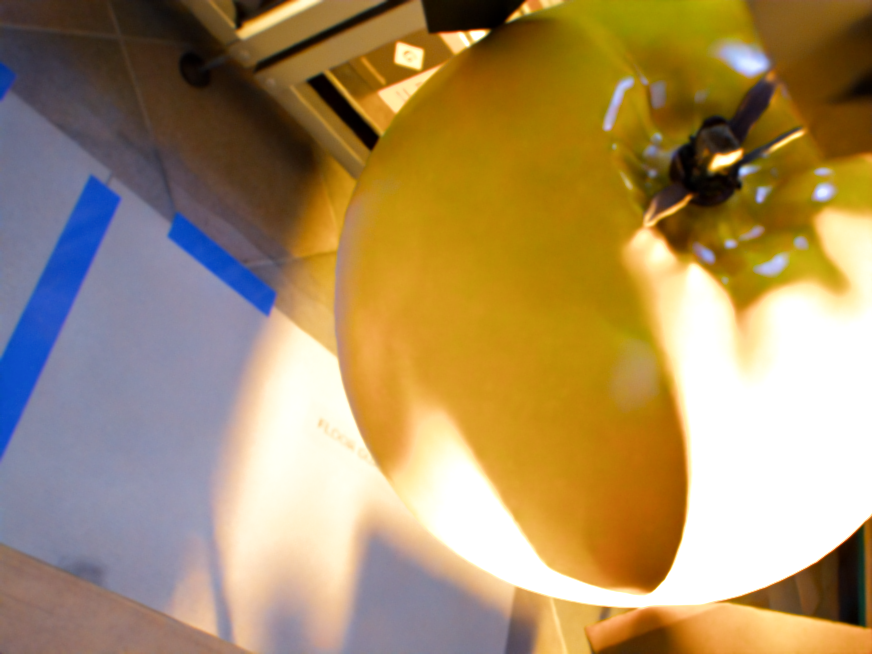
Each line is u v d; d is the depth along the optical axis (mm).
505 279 105
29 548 1136
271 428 1489
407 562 1722
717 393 106
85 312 1243
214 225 1452
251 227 1516
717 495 113
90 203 1271
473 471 116
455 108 112
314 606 1514
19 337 1162
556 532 118
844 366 109
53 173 1231
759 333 105
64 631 378
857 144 53
